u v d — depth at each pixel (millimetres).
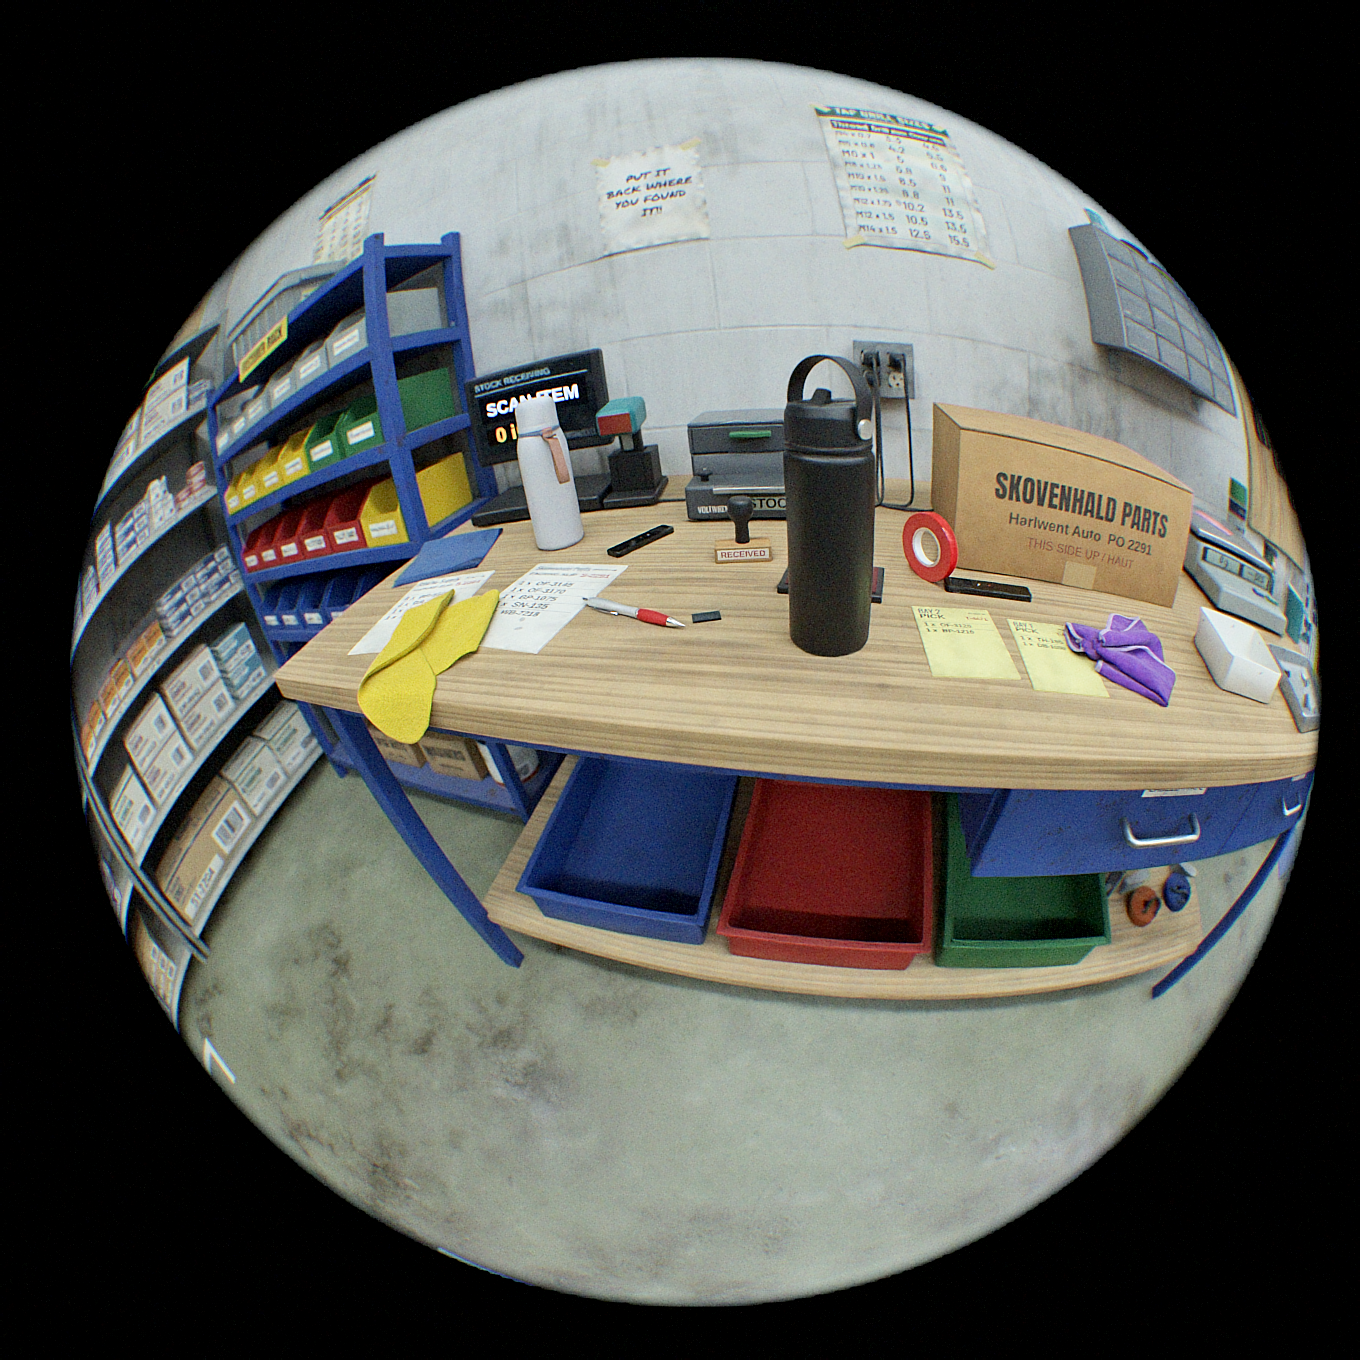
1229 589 413
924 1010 899
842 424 332
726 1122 756
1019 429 492
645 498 839
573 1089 832
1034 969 721
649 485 870
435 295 796
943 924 807
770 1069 853
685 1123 760
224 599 1176
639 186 634
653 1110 790
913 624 478
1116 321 445
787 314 774
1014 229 487
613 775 1304
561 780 1310
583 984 1060
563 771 1336
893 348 723
